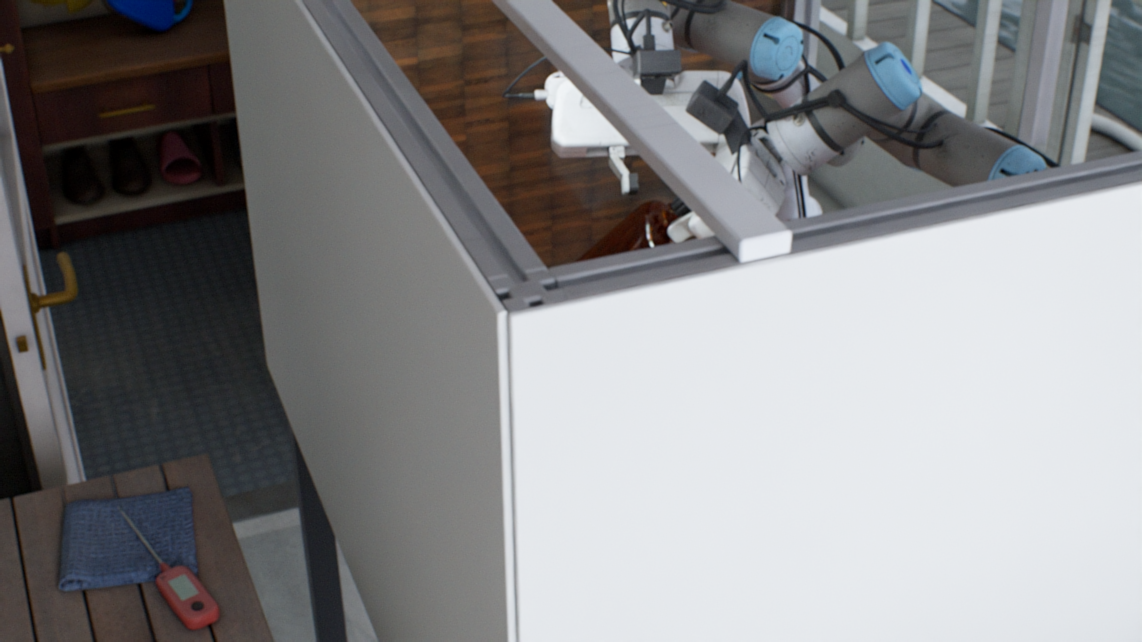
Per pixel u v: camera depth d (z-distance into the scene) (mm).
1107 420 1183
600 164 2113
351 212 1300
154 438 3227
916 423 1101
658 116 1121
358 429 1479
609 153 1573
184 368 3448
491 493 1029
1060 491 1205
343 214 1337
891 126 1414
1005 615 1260
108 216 3946
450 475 1136
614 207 2157
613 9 1554
